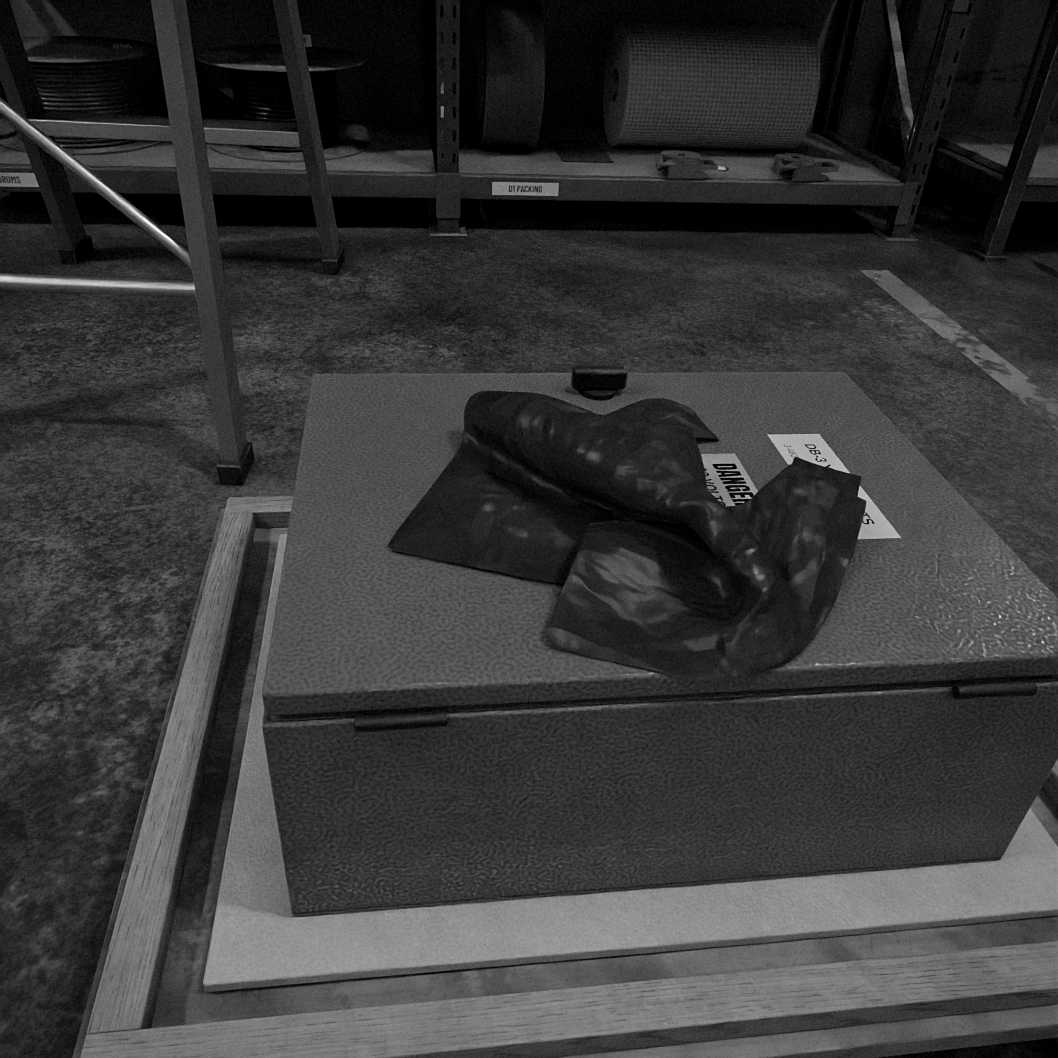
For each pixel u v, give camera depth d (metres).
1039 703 0.564
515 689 0.504
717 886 0.632
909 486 0.697
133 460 1.298
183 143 1.077
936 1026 0.569
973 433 1.494
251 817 0.659
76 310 1.732
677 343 1.743
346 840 0.557
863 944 0.612
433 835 0.564
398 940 0.586
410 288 1.915
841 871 0.643
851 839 0.622
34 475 1.253
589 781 0.553
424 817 0.553
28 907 0.731
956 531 0.649
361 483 0.659
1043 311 1.988
